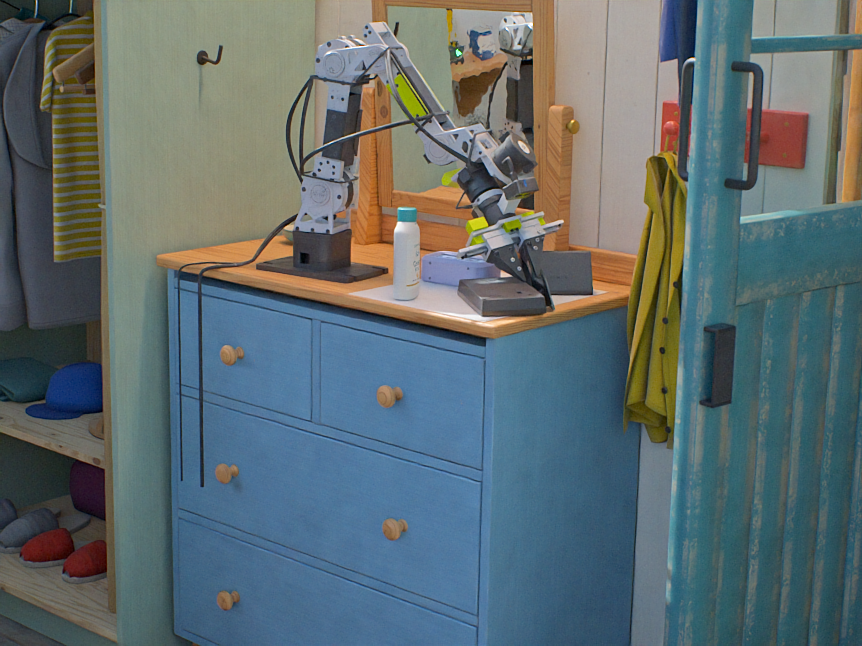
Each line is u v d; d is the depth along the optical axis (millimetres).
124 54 2952
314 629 2945
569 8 2884
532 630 2760
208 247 3142
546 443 2702
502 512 2641
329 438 2844
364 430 2778
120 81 2955
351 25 3242
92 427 3362
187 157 3101
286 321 2867
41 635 3398
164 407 3160
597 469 2829
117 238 3008
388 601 2805
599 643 2925
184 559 3170
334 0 3263
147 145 3025
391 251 3138
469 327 2561
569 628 2844
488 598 2652
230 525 3059
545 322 2624
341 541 2861
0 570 3510
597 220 2915
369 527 2808
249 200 3238
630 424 2884
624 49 2820
